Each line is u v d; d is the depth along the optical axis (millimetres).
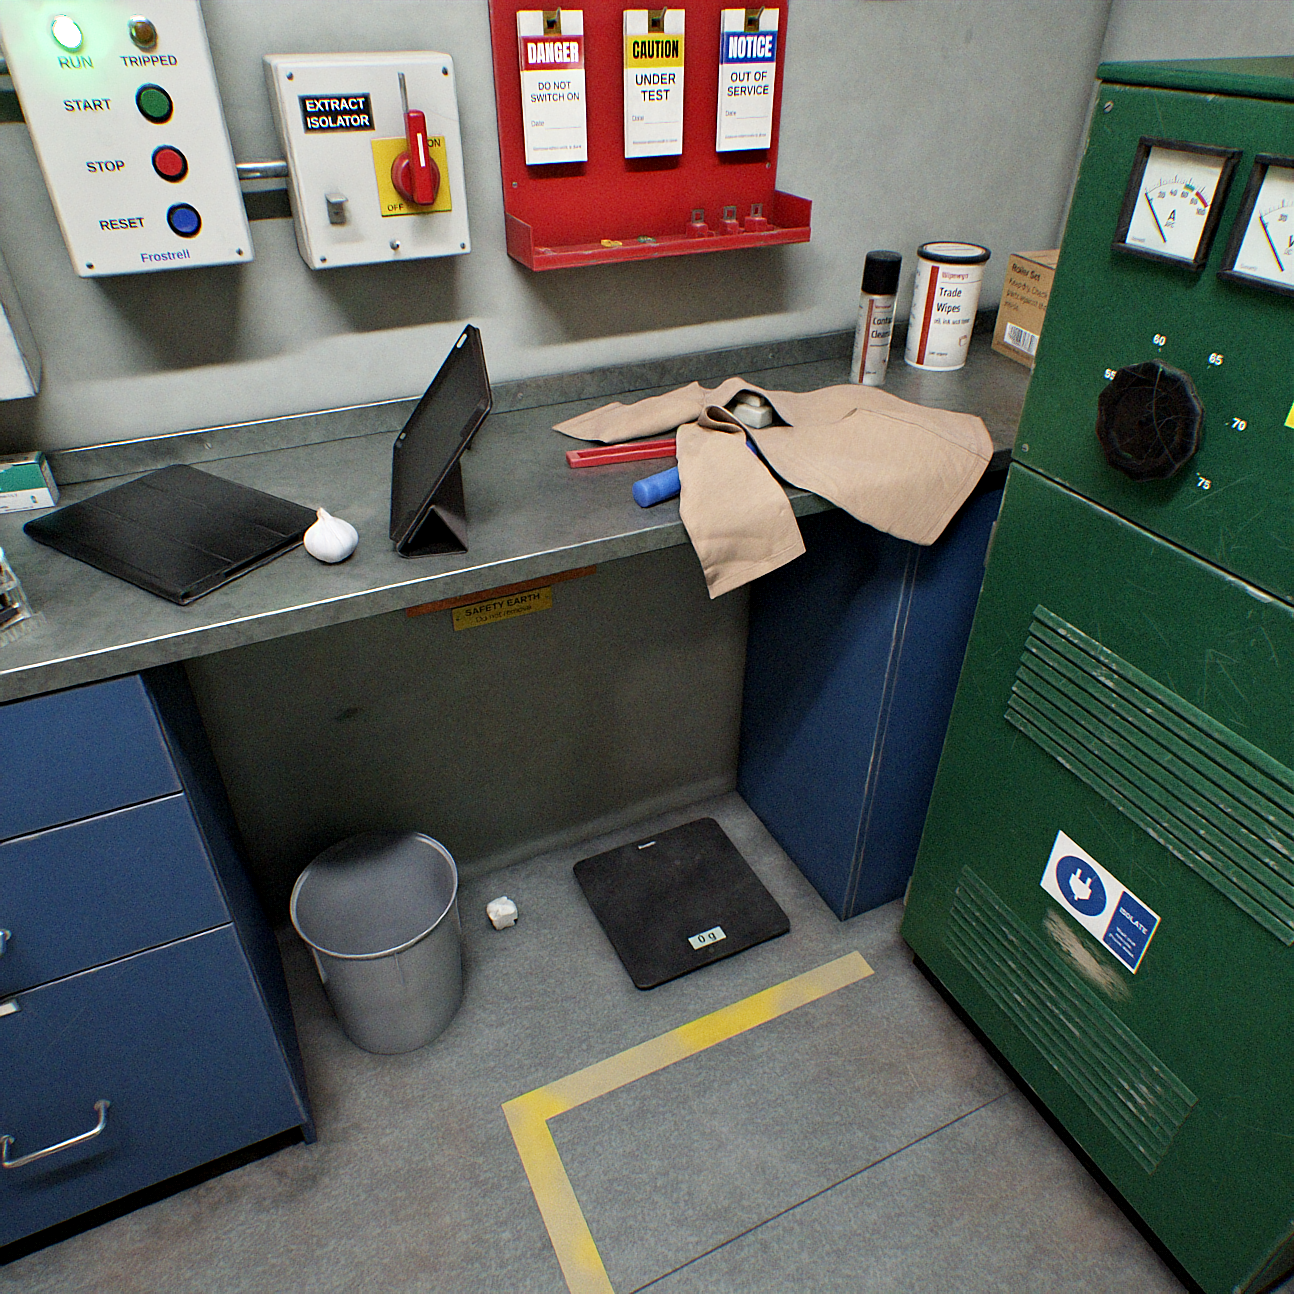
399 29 1036
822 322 1470
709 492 1059
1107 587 1023
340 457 1184
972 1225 1284
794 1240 1268
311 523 1007
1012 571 1144
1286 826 898
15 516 1052
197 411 1149
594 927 1685
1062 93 1442
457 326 1231
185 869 1008
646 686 1712
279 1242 1264
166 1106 1180
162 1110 1181
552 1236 1270
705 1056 1484
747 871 1760
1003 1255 1254
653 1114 1408
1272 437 824
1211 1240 1120
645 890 1723
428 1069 1465
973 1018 1450
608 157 1196
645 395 1364
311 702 1429
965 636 1414
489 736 1614
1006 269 1572
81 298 1038
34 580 941
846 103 1302
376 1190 1318
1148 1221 1210
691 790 1918
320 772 1502
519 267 1226
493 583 984
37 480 1051
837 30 1244
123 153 896
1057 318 995
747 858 1818
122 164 900
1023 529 1111
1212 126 805
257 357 1146
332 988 1398
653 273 1309
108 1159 1184
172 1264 1242
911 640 1363
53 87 850
